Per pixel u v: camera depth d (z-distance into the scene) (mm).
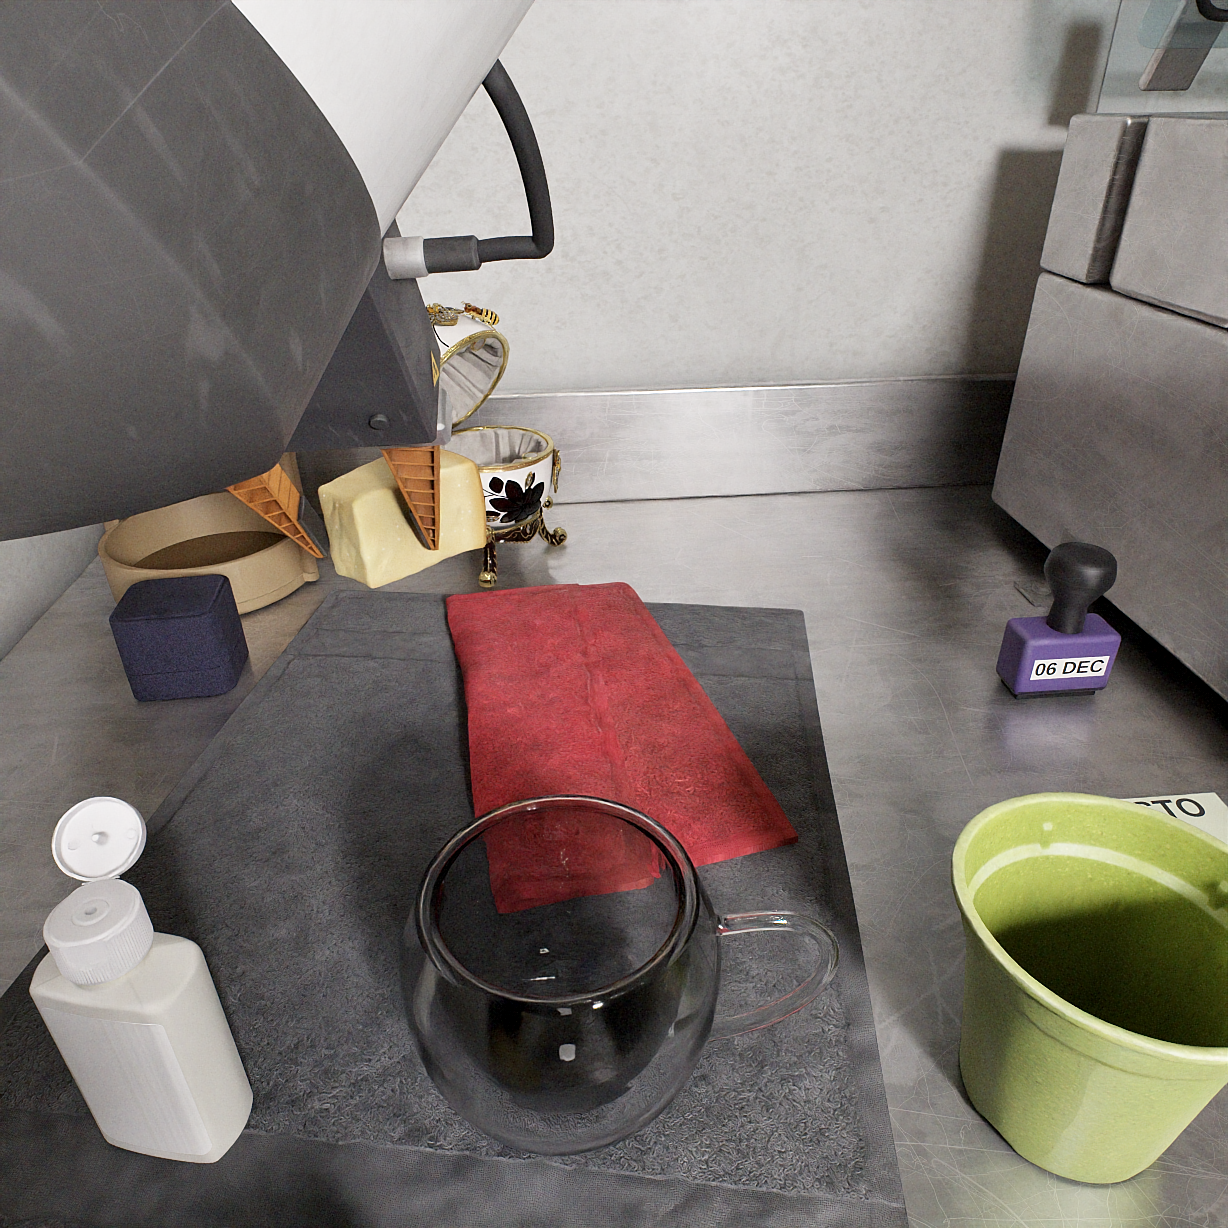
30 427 70
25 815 409
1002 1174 270
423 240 252
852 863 379
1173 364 470
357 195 84
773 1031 307
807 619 555
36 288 60
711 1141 275
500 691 460
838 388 687
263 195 70
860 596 579
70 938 226
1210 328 446
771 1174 266
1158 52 511
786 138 613
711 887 363
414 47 87
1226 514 439
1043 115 620
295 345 82
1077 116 542
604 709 450
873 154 623
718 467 711
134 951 235
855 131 615
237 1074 270
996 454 727
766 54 587
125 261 62
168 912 354
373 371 269
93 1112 264
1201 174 443
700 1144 274
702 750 432
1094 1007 308
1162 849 282
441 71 95
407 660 511
